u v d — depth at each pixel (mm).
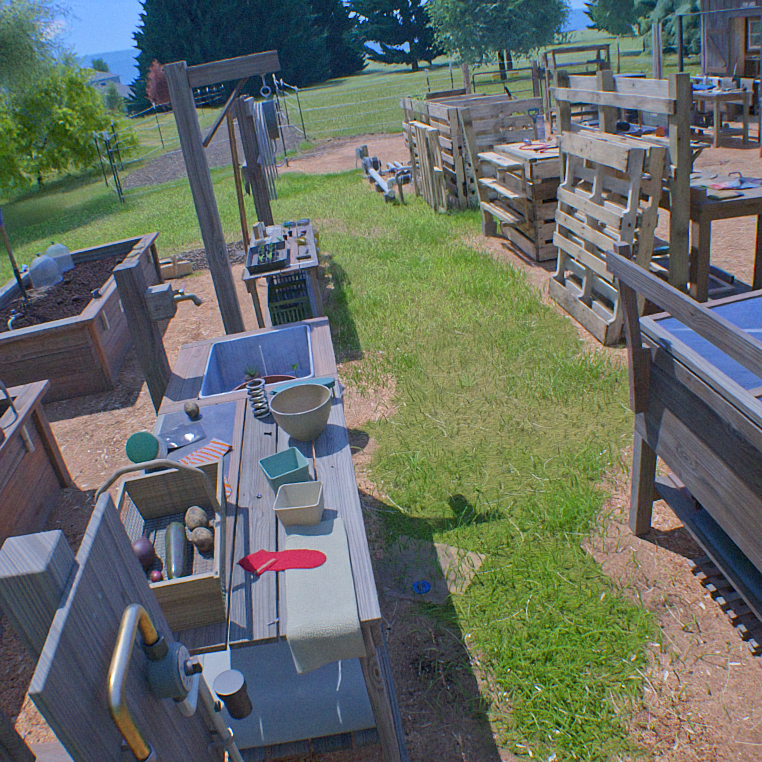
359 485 3183
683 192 3596
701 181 4169
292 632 1276
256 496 1724
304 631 1274
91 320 4345
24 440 3190
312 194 10221
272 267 4488
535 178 5402
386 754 1536
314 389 2007
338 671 1844
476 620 2303
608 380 3695
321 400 2004
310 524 1562
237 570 1479
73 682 749
